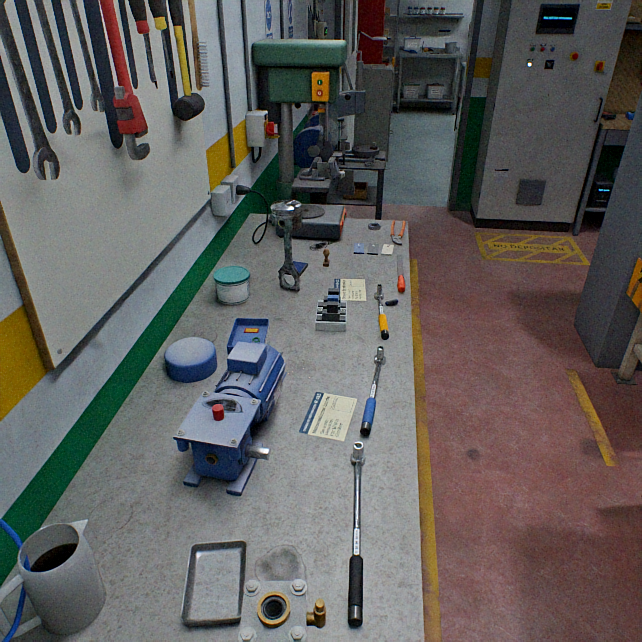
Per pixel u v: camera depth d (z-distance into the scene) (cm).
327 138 236.1
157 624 83.5
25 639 81.5
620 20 367.5
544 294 360.4
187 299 167.2
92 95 95.8
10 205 82.3
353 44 517.4
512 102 402.4
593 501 214.2
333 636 82.1
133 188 122.1
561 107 400.2
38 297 90.6
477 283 373.4
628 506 212.2
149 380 135.6
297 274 173.7
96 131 105.0
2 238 83.3
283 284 176.9
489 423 252.5
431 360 295.3
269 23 248.9
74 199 99.1
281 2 266.8
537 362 294.2
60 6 91.2
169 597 87.2
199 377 135.0
